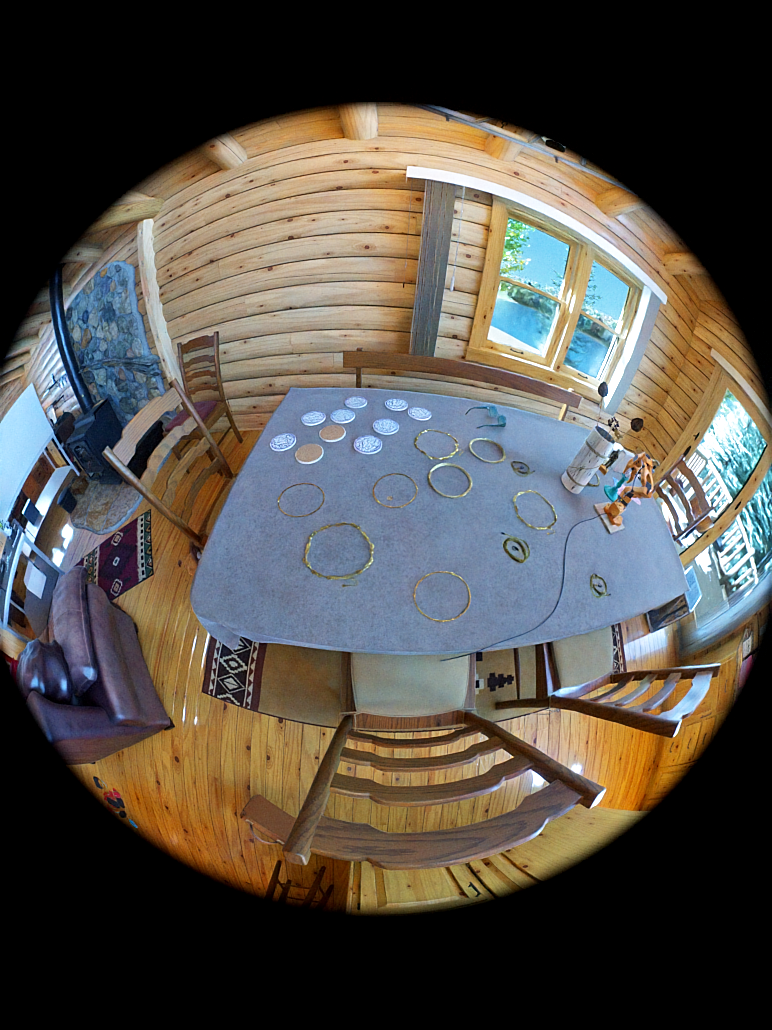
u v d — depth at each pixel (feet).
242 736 2.555
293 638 1.594
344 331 4.785
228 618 1.625
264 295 3.872
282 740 2.651
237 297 3.814
